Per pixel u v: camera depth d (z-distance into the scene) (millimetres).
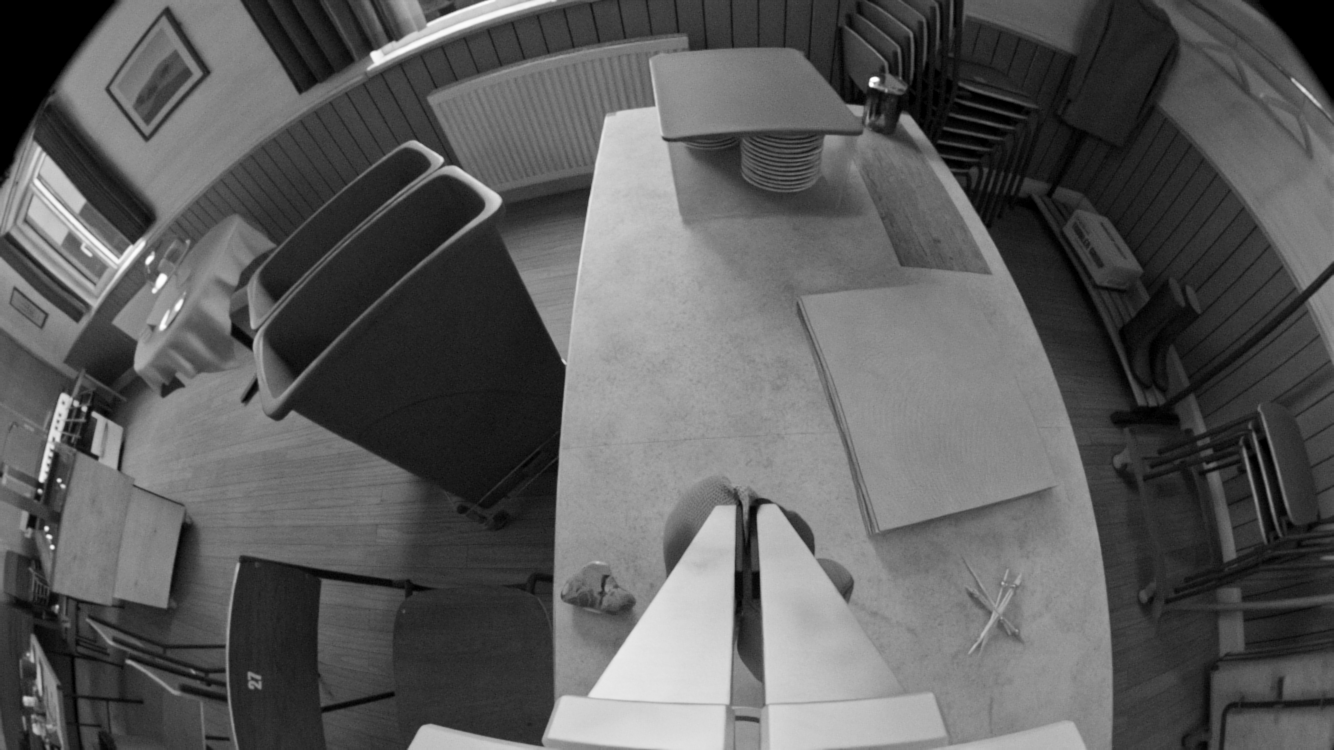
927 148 755
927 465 507
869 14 816
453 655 799
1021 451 501
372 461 1467
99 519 866
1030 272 1510
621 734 65
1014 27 811
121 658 1291
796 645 83
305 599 628
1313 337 416
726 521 128
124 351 1809
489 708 764
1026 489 485
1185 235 945
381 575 1329
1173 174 867
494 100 1242
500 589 831
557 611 523
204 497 1540
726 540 119
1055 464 523
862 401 538
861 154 745
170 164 828
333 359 537
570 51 1117
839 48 1013
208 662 1264
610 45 1100
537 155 1544
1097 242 1228
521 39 1061
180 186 984
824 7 968
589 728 66
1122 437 1254
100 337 1498
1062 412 545
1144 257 1247
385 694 1101
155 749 1020
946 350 552
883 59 803
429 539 1353
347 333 529
